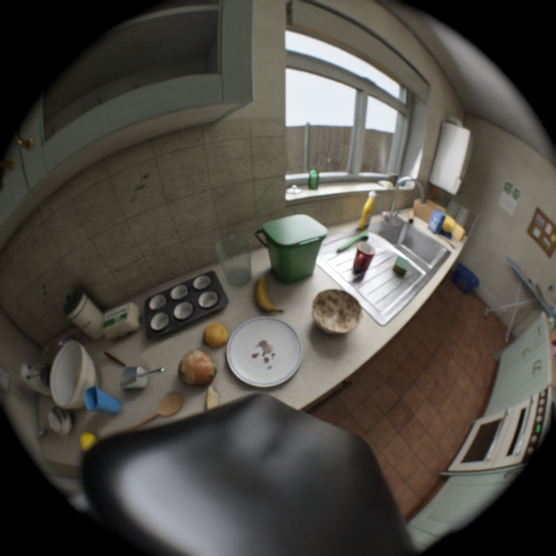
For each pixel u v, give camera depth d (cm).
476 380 89.4
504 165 63.5
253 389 38.0
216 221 59.1
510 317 110.9
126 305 46.2
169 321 50.6
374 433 85.2
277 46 22.5
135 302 55.9
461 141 67.2
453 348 120.6
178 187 44.4
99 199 30.8
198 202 51.1
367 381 114.2
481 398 74.2
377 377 115.4
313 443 6.1
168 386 36.4
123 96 8.1
